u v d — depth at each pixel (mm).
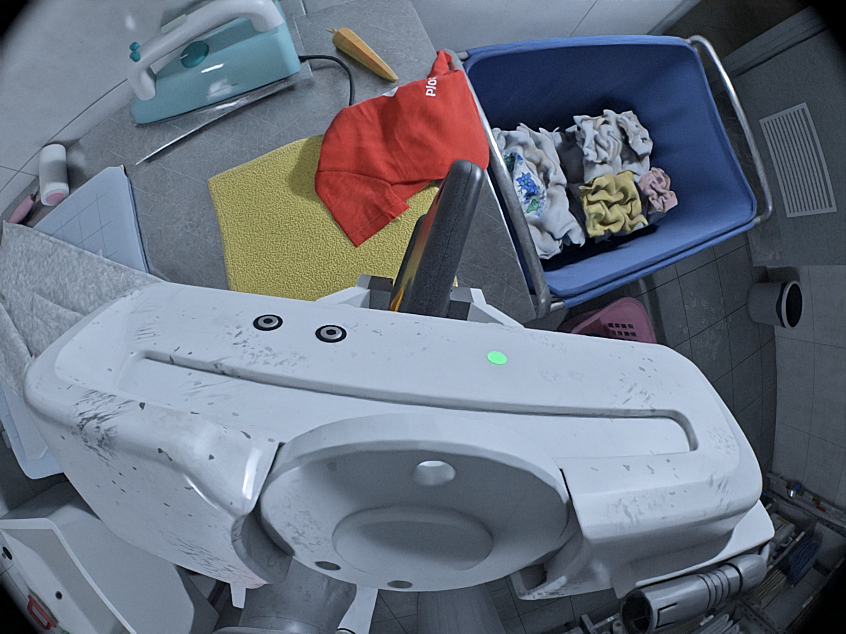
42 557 537
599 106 974
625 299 1104
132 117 377
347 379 79
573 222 895
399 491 53
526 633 1502
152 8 271
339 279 458
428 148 434
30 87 237
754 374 1471
